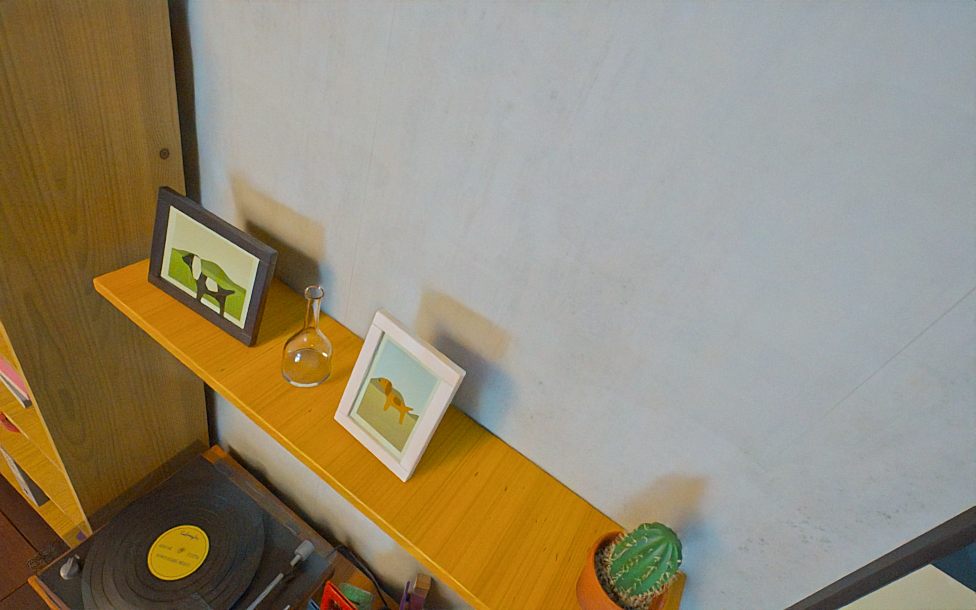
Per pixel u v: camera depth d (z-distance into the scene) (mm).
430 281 663
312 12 573
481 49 490
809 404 475
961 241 366
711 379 516
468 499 641
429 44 516
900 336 413
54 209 667
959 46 324
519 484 678
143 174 744
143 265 778
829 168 388
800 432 492
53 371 796
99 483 1020
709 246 460
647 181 463
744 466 541
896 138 360
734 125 408
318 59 599
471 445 703
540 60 465
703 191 442
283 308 794
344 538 1169
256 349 721
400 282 694
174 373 1030
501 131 517
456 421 726
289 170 712
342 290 768
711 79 402
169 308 731
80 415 887
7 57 544
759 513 557
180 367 1035
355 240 704
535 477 693
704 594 653
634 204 479
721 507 580
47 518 1480
